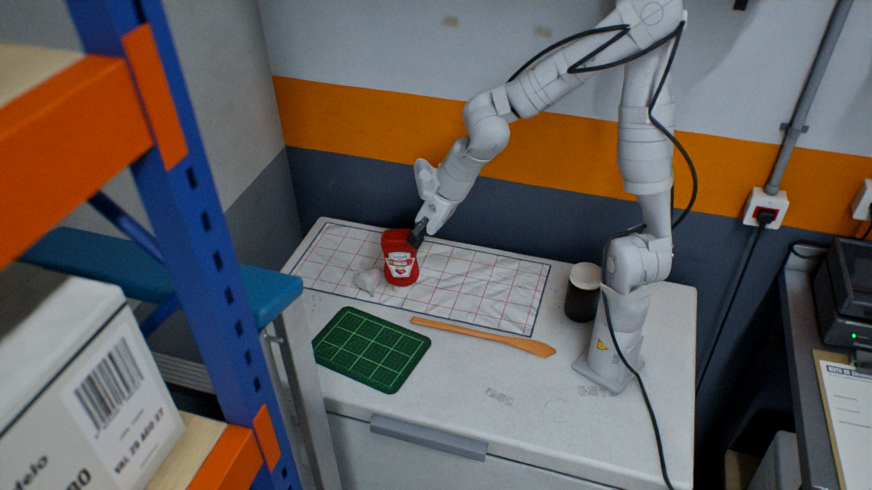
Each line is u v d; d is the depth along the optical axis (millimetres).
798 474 1570
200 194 607
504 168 1606
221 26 1402
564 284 1567
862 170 1346
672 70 1331
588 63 1020
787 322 1419
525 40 1383
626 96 1074
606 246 1179
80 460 636
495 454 1281
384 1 1421
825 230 1457
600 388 1333
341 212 1869
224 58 1435
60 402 596
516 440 1244
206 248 633
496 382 1347
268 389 823
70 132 453
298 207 1908
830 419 1209
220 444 791
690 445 1232
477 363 1386
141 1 491
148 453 740
